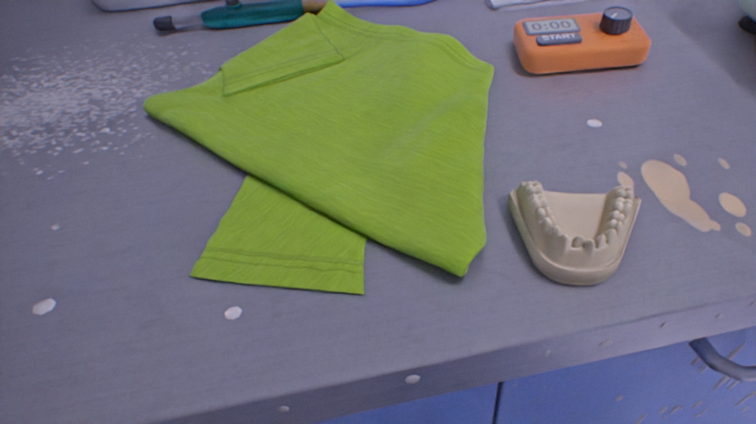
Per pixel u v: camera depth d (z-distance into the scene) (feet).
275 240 0.848
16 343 0.740
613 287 0.777
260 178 0.931
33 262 0.840
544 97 1.109
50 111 1.124
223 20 1.320
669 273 0.791
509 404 1.144
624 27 1.139
